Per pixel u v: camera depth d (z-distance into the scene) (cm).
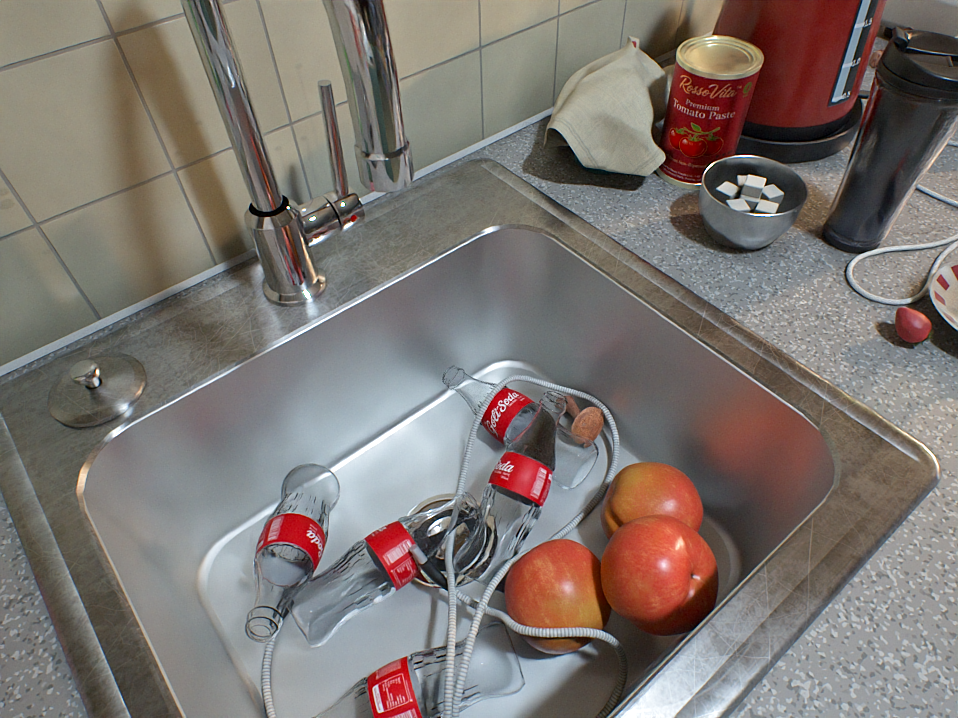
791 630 37.3
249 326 53.8
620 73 61.6
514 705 51.1
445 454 65.8
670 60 81.2
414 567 54.8
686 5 78.4
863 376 49.2
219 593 57.4
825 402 47.4
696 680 35.9
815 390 48.1
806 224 60.5
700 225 60.9
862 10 58.1
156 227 52.6
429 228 61.3
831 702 35.3
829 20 58.2
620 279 56.2
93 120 45.4
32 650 38.1
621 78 61.4
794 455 49.2
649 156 61.3
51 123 43.9
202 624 52.6
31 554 41.5
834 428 46.0
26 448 46.8
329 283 56.9
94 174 47.4
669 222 61.3
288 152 56.2
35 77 41.9
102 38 42.9
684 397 56.0
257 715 50.1
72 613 39.0
